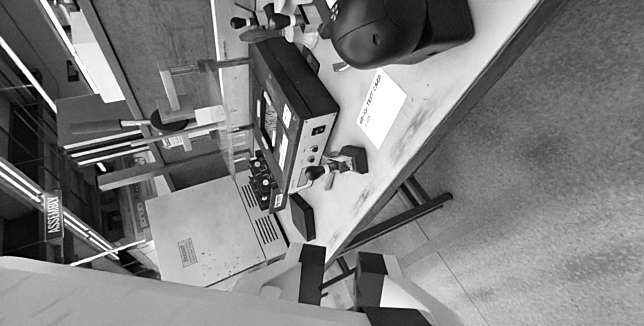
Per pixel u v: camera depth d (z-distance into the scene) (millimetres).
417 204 1578
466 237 1516
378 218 2242
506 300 1406
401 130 451
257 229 1341
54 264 72
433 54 348
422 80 387
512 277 1340
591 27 861
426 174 1645
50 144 6094
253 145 1435
